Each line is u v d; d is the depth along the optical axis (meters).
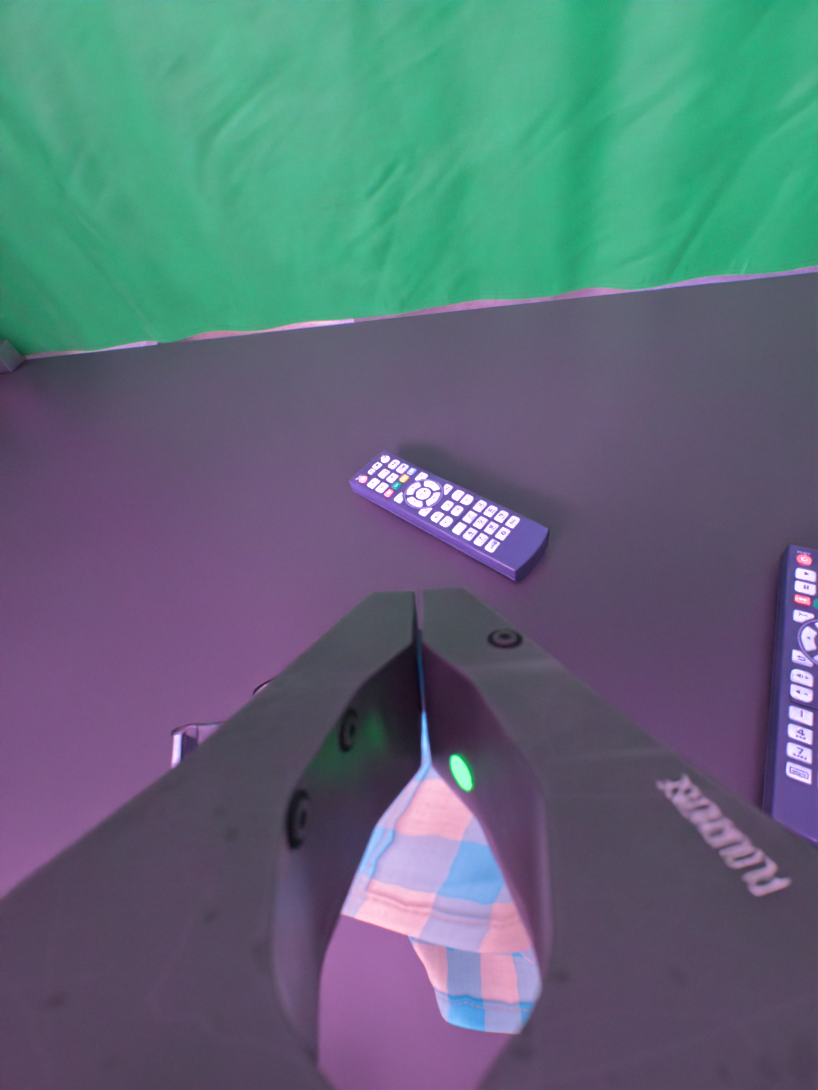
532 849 0.050
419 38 0.438
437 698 0.074
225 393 0.602
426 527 0.391
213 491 0.489
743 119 0.456
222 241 0.598
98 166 0.550
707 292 0.553
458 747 0.071
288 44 0.447
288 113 0.489
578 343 0.536
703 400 0.446
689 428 0.427
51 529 0.497
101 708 0.358
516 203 0.533
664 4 0.404
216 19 0.442
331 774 0.056
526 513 0.401
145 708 0.351
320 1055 0.224
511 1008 0.222
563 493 0.407
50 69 0.485
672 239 0.537
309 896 0.051
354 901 0.117
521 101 0.463
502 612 0.349
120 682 0.369
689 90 0.439
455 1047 0.218
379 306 0.644
